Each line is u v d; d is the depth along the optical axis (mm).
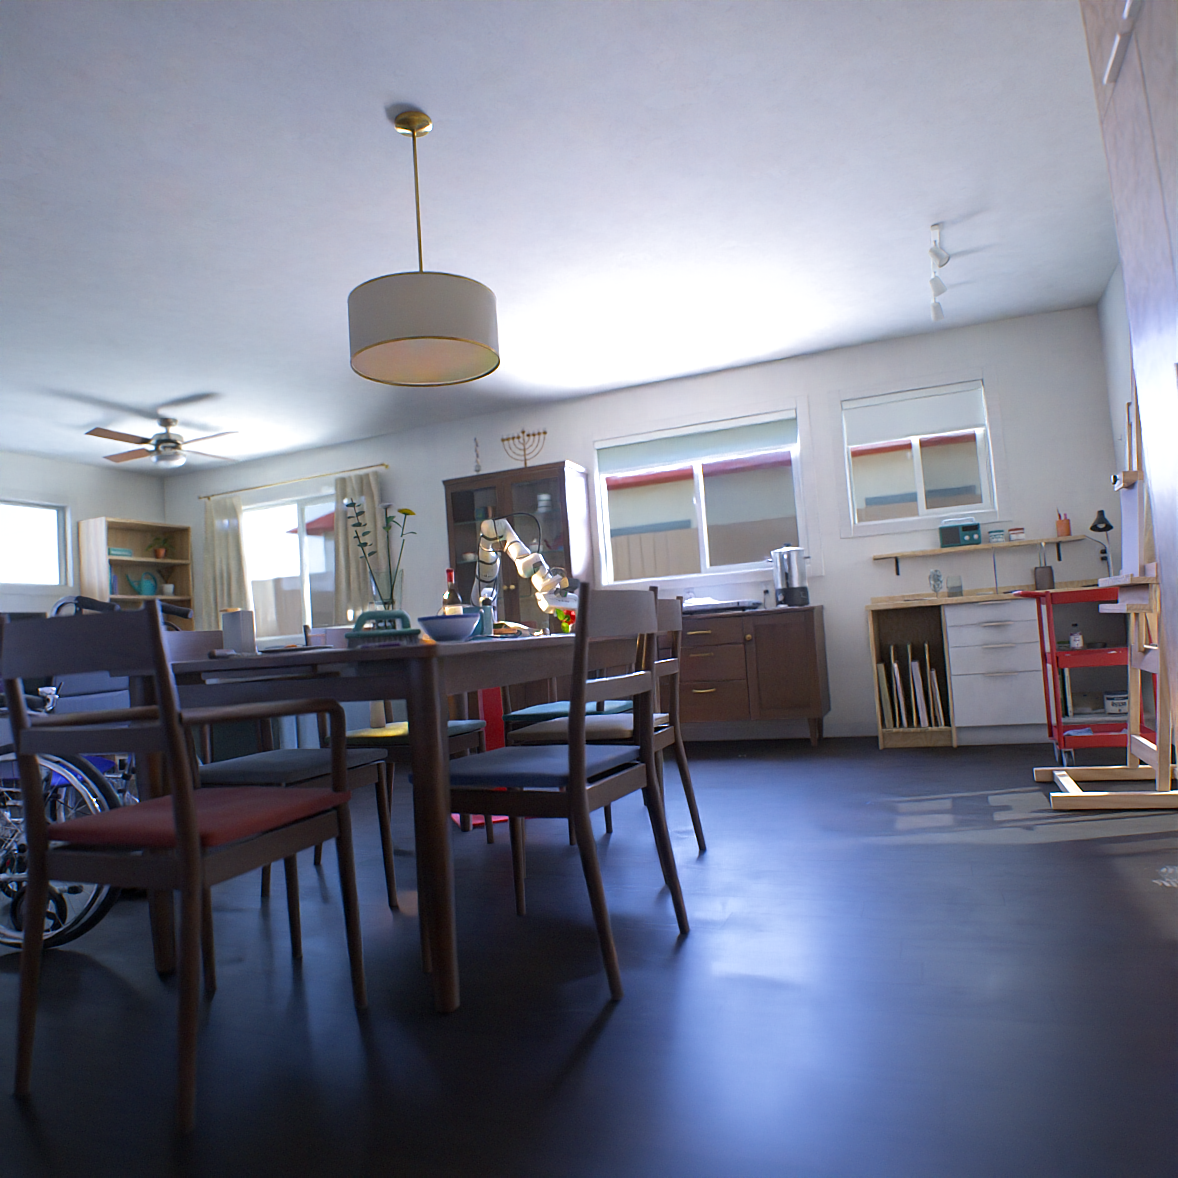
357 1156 1204
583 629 1751
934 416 5070
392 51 2320
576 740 1749
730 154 2984
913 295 4451
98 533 6551
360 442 6674
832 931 1975
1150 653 2970
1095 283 4405
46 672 1390
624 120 2738
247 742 4501
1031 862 2362
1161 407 1625
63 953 2156
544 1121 1270
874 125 2847
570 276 3939
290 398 5478
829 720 5260
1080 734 3661
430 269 3750
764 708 4969
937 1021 1485
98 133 2553
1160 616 2830
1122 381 4345
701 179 3145
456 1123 1279
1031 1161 1068
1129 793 2840
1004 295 4519
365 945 2111
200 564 7307
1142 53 1454
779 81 2579
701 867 2605
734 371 5537
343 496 6608
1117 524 4670
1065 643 4462
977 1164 1075
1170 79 1332
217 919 2393
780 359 5423
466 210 3253
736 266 3952
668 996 1691
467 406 5997
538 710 3325
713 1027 1541
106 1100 1392
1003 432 4909
